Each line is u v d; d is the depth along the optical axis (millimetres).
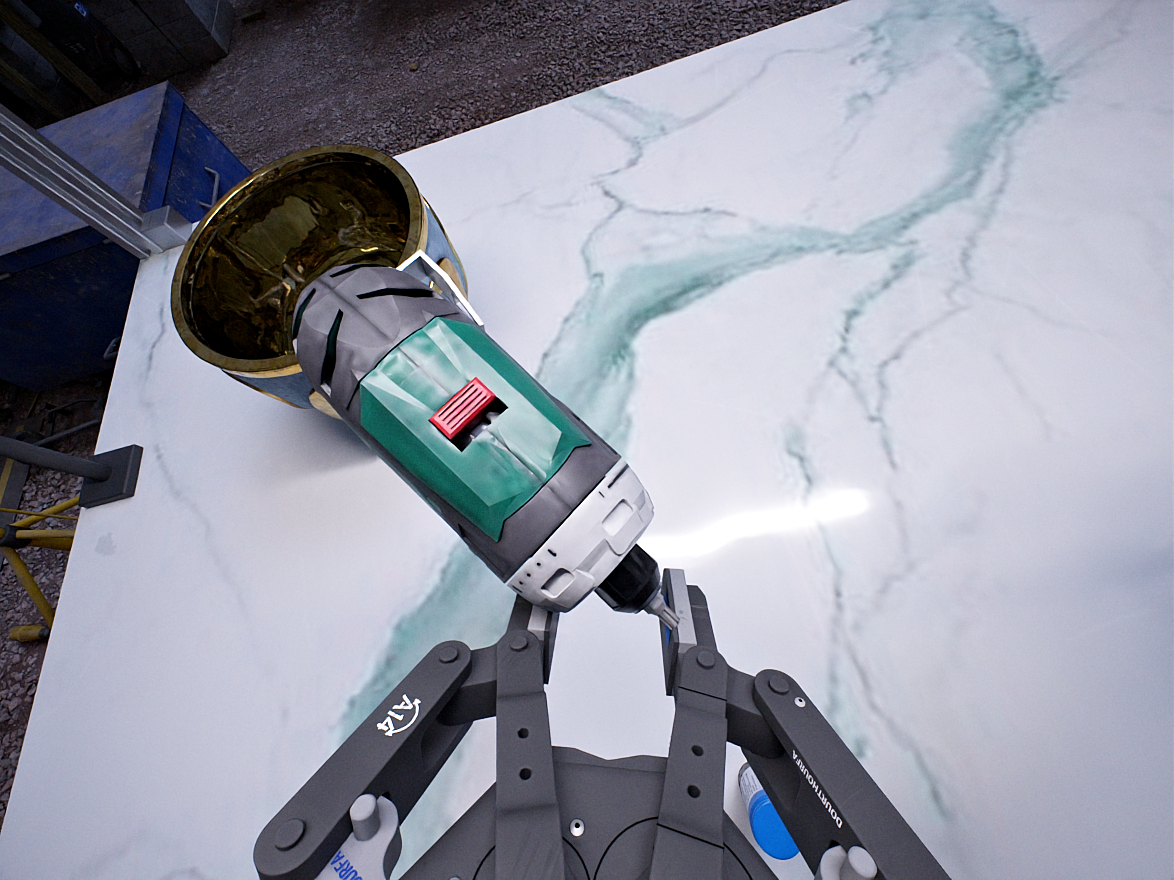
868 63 564
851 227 490
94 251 1459
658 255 526
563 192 589
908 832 102
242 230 434
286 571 479
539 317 529
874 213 491
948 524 378
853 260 477
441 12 2488
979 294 439
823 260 483
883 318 449
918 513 385
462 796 378
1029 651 340
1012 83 513
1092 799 308
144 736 448
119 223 655
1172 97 470
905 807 324
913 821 320
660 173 568
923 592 365
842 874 99
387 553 465
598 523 133
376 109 2298
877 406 421
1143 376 388
